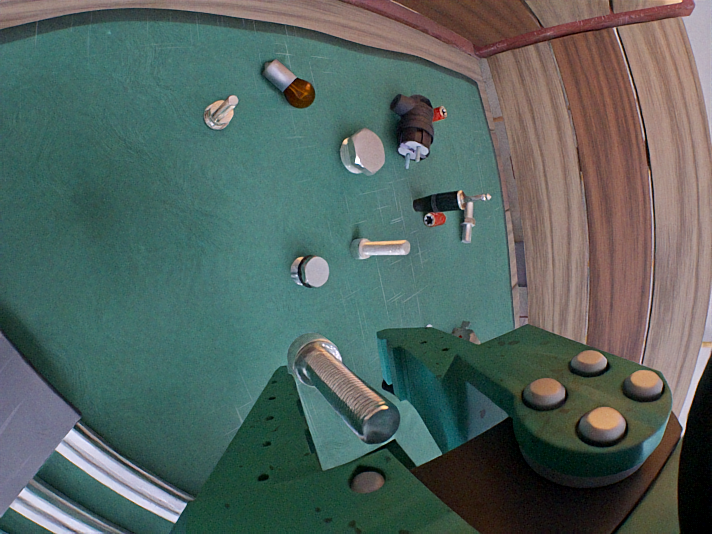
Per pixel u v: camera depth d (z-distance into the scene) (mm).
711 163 255
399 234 321
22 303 109
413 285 337
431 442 374
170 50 163
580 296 494
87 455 114
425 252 353
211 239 192
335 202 263
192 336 182
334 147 262
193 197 183
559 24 347
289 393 72
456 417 55
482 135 479
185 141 178
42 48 101
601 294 462
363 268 285
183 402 175
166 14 155
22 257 110
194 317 184
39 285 118
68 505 101
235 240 204
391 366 91
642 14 246
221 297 197
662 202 341
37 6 91
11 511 77
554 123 445
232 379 200
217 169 194
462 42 454
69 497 108
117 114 145
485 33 403
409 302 332
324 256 255
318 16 249
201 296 188
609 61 332
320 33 250
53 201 123
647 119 321
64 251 129
